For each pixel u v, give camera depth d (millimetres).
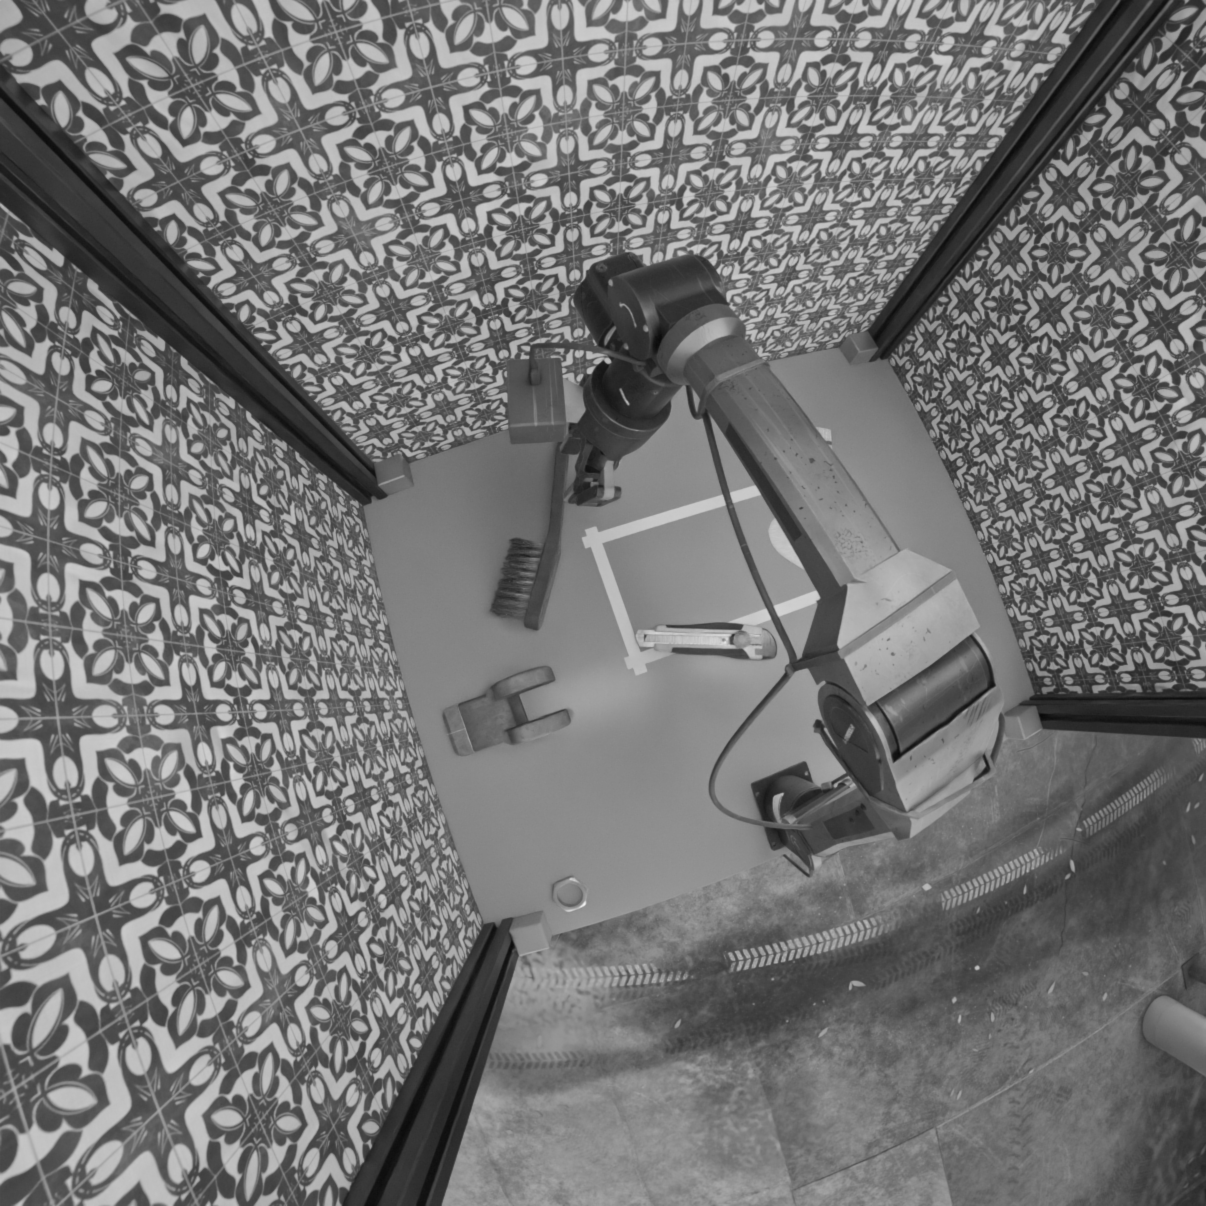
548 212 344
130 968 142
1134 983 1249
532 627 585
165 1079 132
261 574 352
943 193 402
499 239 356
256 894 231
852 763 243
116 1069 118
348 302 360
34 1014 103
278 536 393
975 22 231
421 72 211
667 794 572
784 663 601
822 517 225
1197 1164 1075
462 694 592
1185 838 1354
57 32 125
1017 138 325
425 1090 265
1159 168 253
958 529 636
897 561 217
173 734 216
